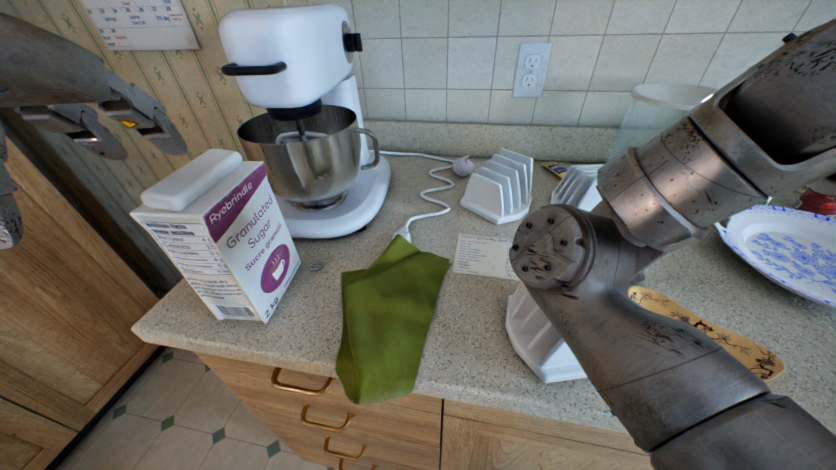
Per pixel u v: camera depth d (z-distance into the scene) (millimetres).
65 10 789
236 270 350
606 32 604
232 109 879
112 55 844
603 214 231
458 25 643
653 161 162
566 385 340
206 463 1038
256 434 1102
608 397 161
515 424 457
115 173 1150
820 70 116
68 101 206
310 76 429
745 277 454
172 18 744
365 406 533
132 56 835
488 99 725
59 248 948
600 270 186
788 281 410
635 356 152
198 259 337
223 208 322
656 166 160
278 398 599
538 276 198
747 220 520
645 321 161
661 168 158
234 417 1149
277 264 427
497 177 565
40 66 177
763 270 420
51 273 935
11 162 828
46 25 825
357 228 557
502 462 608
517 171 580
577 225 186
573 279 188
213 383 1254
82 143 270
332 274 487
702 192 148
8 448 879
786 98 125
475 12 624
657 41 597
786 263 461
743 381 131
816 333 379
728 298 425
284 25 379
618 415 158
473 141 782
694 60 605
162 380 1271
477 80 704
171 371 1301
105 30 795
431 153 826
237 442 1084
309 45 416
